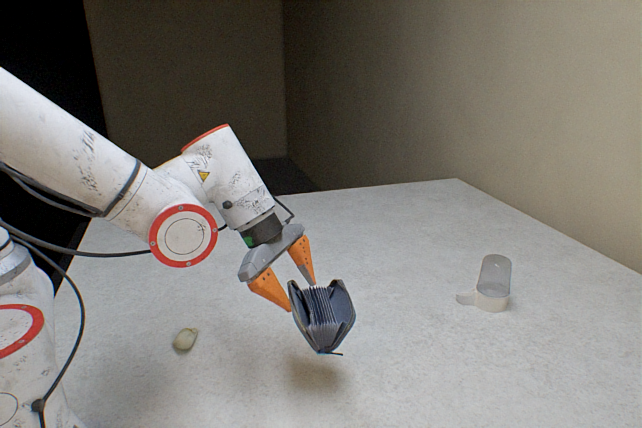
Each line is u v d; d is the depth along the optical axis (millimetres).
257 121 4783
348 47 2917
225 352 816
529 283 1030
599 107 1220
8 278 577
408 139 2281
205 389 731
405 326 883
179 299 979
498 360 790
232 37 4423
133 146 4513
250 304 959
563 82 1324
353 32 2808
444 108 1937
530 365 778
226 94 4595
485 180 1726
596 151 1245
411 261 1132
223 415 681
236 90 4610
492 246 1207
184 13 4229
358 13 2700
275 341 843
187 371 771
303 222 1368
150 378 756
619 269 1087
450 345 829
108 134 4408
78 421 589
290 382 745
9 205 1836
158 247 517
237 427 661
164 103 4456
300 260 730
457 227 1325
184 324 895
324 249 1198
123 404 703
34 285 614
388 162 2539
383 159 2599
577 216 1332
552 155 1396
